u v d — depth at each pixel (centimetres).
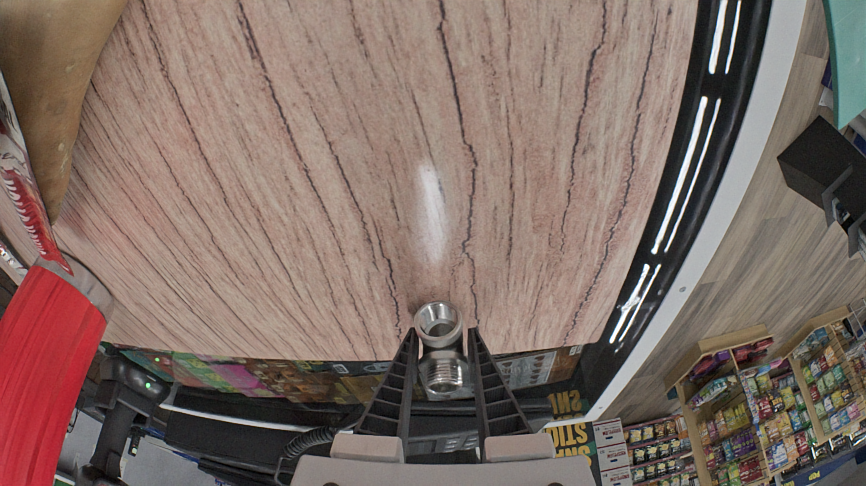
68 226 16.2
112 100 10.9
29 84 5.7
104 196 14.6
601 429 393.0
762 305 219.5
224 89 11.3
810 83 94.2
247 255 17.7
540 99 11.9
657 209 21.9
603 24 9.8
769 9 9.0
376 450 11.3
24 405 11.0
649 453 386.6
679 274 18.9
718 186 15.6
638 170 13.9
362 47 10.6
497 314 21.4
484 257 17.7
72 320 16.8
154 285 20.2
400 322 22.0
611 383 30.9
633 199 15.0
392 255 17.6
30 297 14.4
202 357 36.8
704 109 15.7
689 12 9.1
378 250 17.4
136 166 13.4
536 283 19.2
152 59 10.0
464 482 9.4
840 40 16.8
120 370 30.5
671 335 238.3
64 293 16.7
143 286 20.4
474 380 17.8
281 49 10.5
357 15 9.9
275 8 9.5
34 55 5.2
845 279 206.4
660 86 11.2
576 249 17.3
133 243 17.2
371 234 16.6
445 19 10.0
